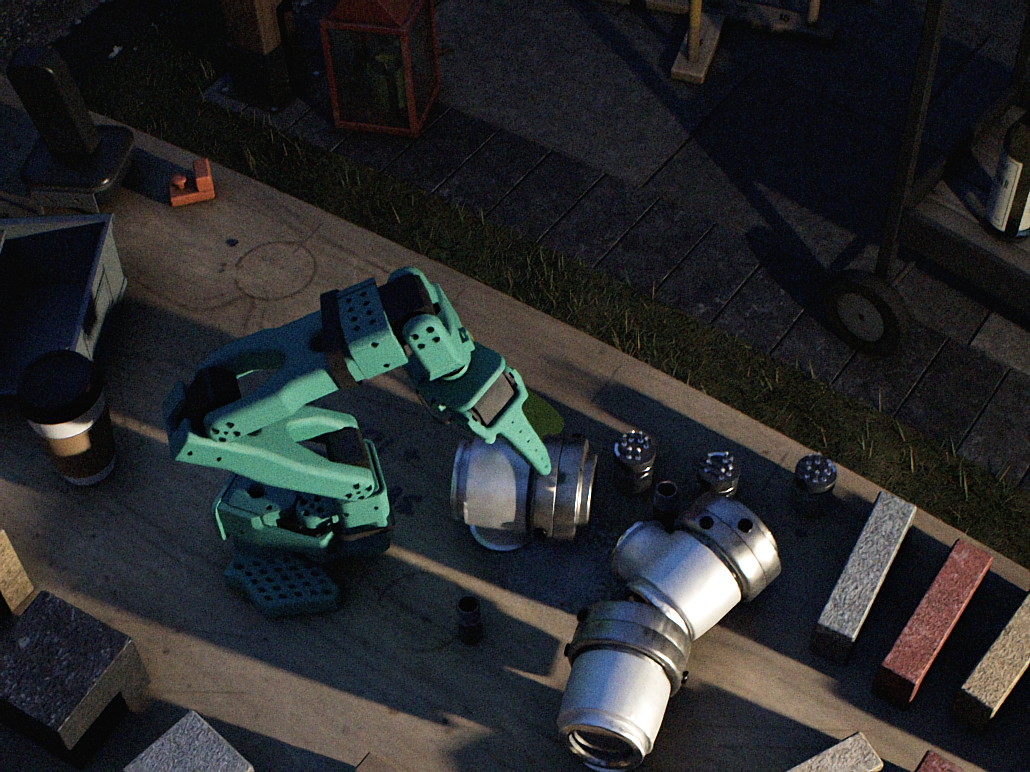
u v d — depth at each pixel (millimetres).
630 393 1201
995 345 2274
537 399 1201
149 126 2629
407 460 1186
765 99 2557
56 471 1210
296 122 2610
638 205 2450
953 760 1042
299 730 1090
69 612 1077
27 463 1217
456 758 1071
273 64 2557
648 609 1008
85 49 2754
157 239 1320
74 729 1051
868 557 1072
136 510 1186
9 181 1376
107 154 1312
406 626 1121
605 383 1207
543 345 1229
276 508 1086
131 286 1296
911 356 2272
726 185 2461
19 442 1227
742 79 2586
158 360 1254
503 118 2570
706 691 1080
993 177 2118
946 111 2525
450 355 937
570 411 1197
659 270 2381
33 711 1043
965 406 2224
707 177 2472
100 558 1169
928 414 2221
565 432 1188
